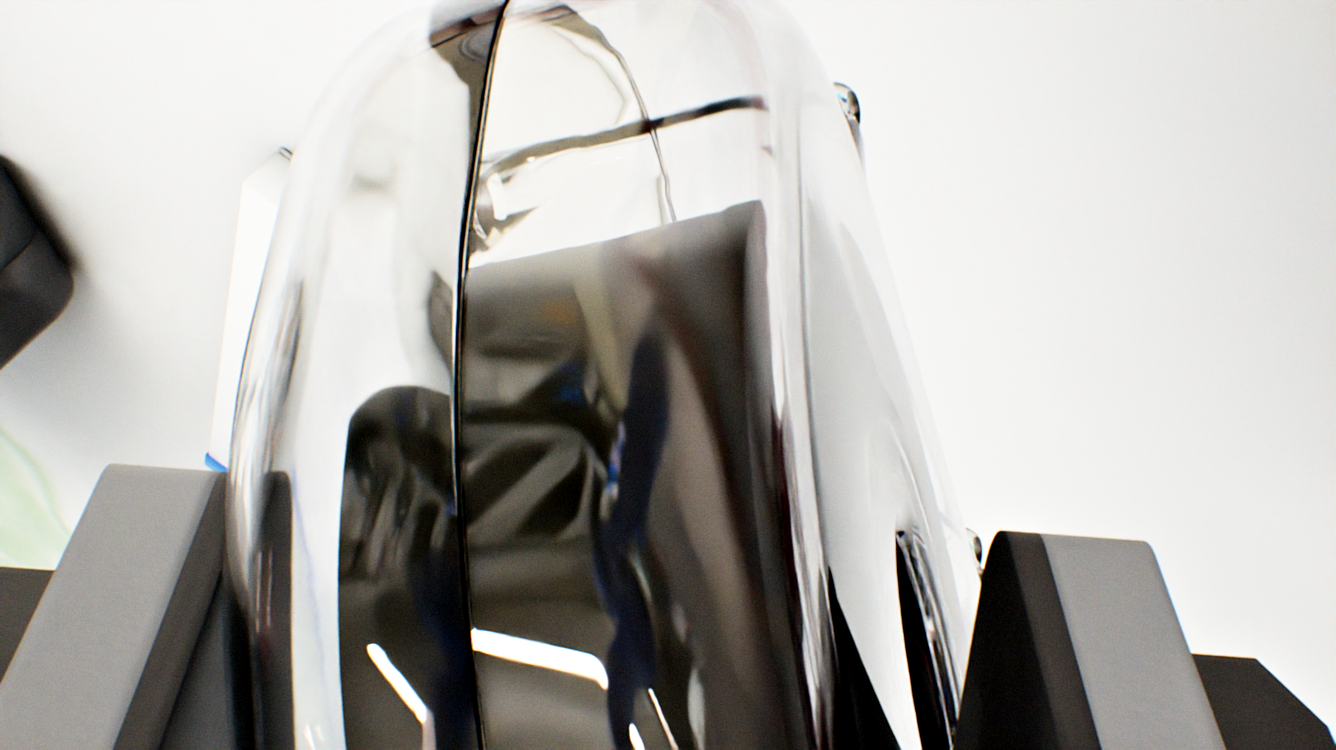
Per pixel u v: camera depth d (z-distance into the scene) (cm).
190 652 8.8
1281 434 21.2
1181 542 23.1
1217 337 20.8
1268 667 23.6
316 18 25.4
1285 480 21.6
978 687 10.6
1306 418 20.9
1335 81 18.2
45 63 29.4
